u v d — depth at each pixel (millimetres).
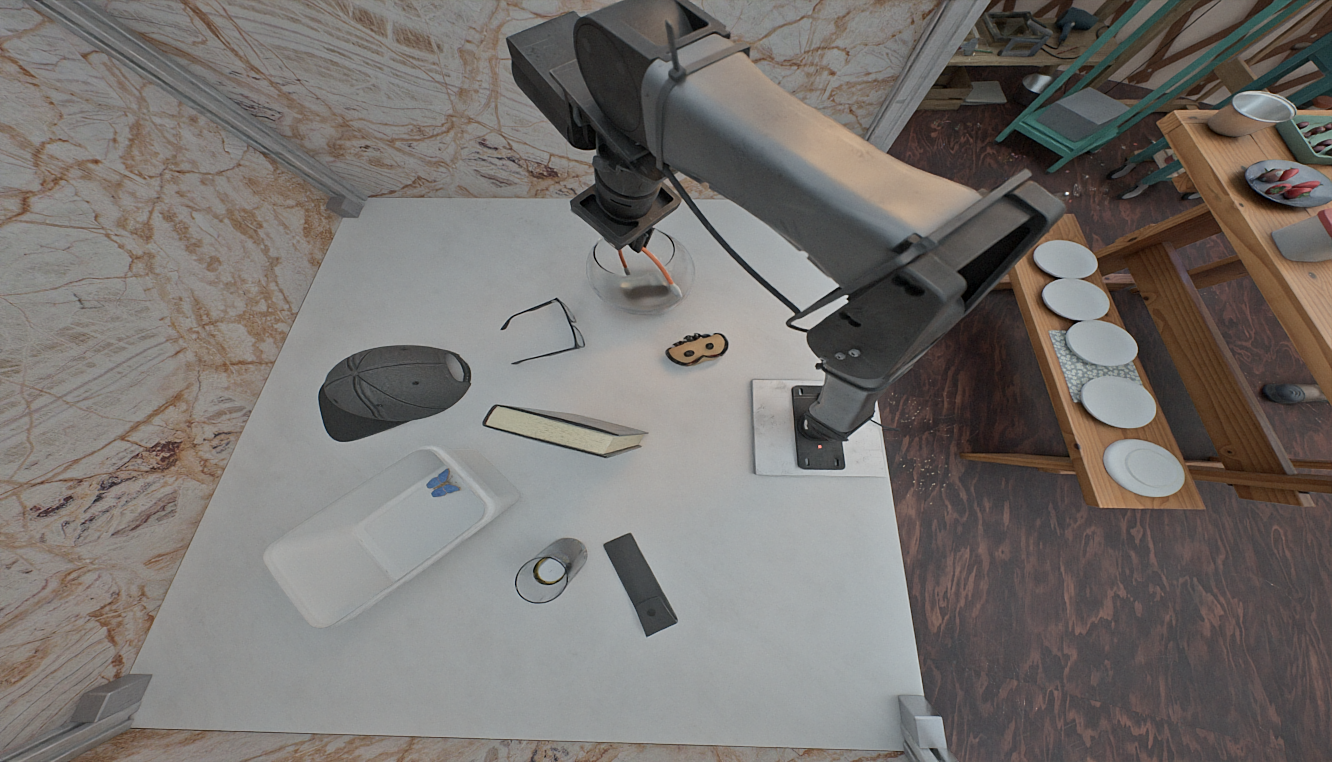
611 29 149
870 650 452
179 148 485
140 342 455
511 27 413
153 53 439
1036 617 1126
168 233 477
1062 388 936
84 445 415
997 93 1960
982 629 1117
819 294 635
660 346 603
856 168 140
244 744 414
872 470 516
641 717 431
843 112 516
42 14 383
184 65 463
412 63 456
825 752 415
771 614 467
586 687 442
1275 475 890
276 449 549
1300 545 1189
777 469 518
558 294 641
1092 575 1165
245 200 557
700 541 498
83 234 412
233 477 535
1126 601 1138
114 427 437
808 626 462
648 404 568
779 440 532
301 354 605
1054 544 1197
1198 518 1221
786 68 455
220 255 529
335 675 449
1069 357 963
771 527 503
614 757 405
